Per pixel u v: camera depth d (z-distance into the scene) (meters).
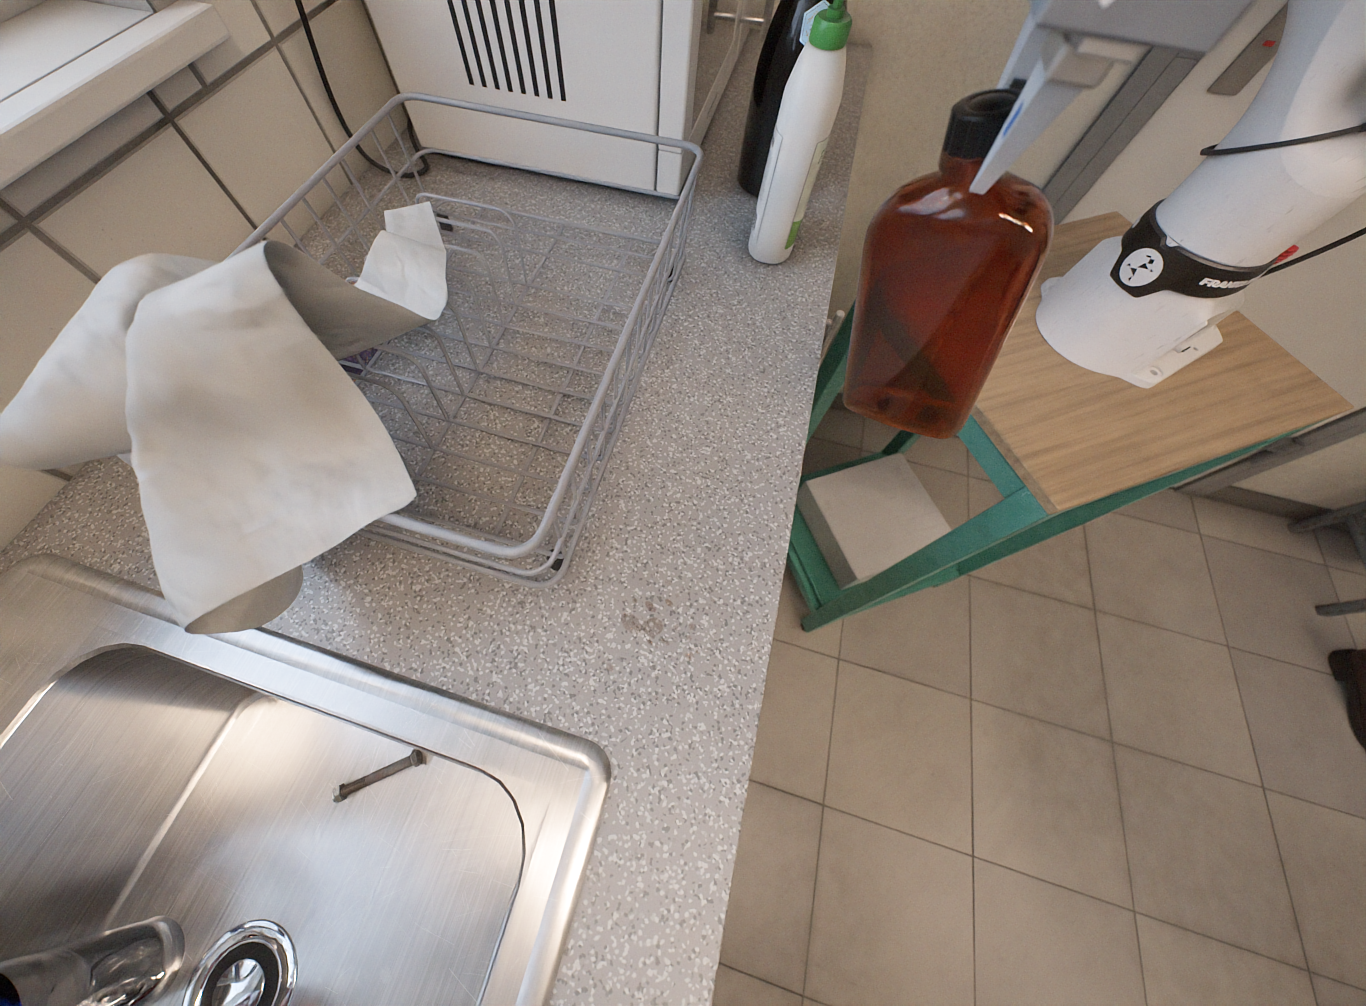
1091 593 1.296
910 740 1.131
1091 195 0.871
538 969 0.269
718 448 0.430
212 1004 0.383
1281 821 1.066
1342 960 0.961
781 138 0.429
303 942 0.403
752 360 0.477
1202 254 0.453
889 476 1.168
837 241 0.560
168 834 0.435
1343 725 1.156
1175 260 0.466
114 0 0.384
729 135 0.658
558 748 0.318
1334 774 1.109
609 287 0.492
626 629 0.357
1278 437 0.591
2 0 0.370
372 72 0.586
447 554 0.382
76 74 0.338
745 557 0.384
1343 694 1.187
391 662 0.345
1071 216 0.909
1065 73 0.171
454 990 0.390
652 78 0.473
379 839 0.435
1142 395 0.554
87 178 0.372
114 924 0.407
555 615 0.361
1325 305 0.914
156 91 0.397
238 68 0.450
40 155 0.323
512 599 0.366
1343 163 0.375
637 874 0.291
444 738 0.321
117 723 0.382
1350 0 0.337
